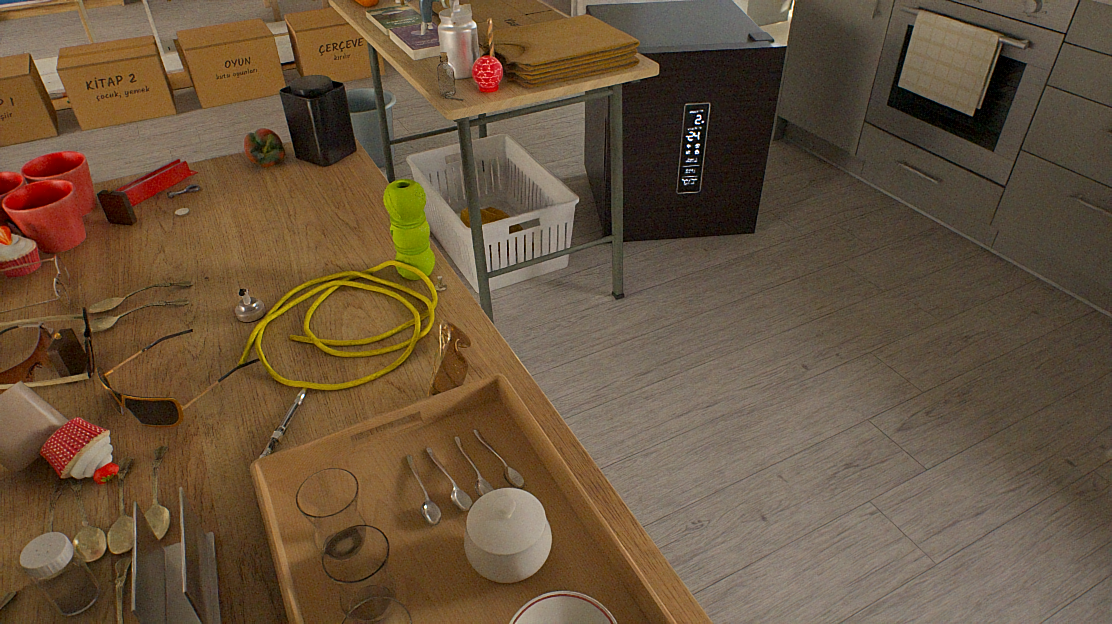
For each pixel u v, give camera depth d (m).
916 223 2.734
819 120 3.019
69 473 0.865
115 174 3.151
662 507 1.750
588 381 2.095
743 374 2.107
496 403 0.972
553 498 0.850
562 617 0.702
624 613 0.737
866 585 1.582
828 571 1.610
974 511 1.727
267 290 1.191
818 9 2.855
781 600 1.558
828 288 2.425
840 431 1.930
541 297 2.412
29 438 0.861
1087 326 2.251
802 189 2.951
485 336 1.091
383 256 1.264
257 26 3.773
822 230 2.707
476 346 1.073
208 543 0.812
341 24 3.787
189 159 3.253
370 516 0.834
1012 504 1.740
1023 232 2.385
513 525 0.732
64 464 0.850
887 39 2.622
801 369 2.120
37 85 3.367
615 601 0.748
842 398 2.025
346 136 1.547
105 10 5.098
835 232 2.695
